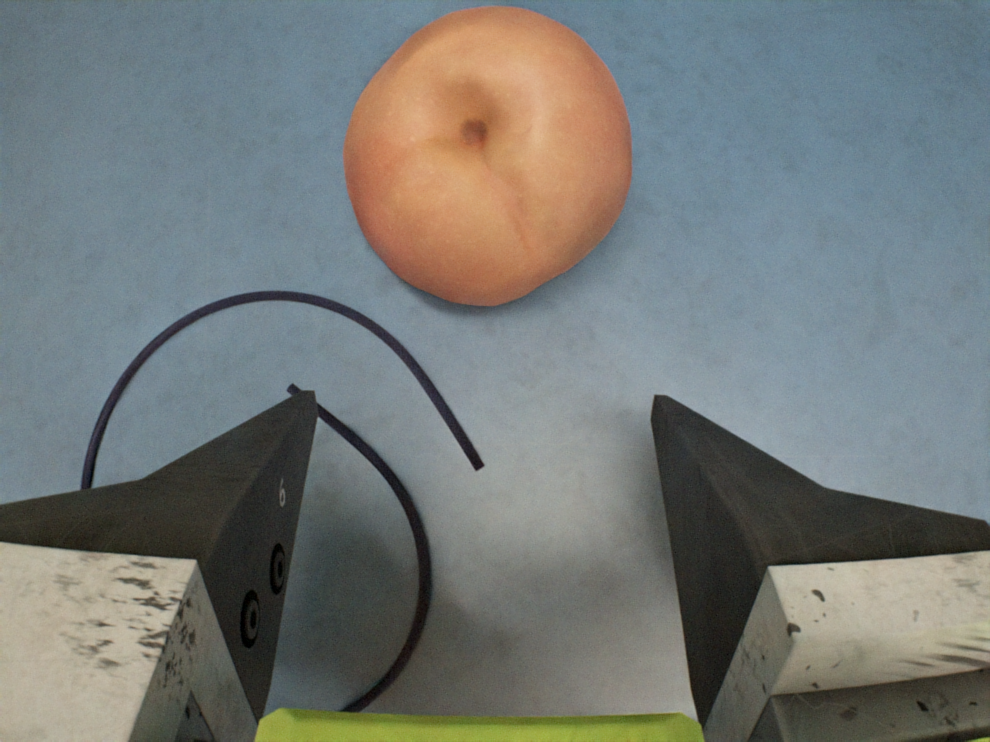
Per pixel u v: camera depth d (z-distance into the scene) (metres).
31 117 0.263
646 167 0.235
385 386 0.228
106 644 0.069
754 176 0.232
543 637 0.209
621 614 0.208
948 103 0.232
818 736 0.071
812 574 0.079
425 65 0.164
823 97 0.236
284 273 0.238
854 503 0.095
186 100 0.256
